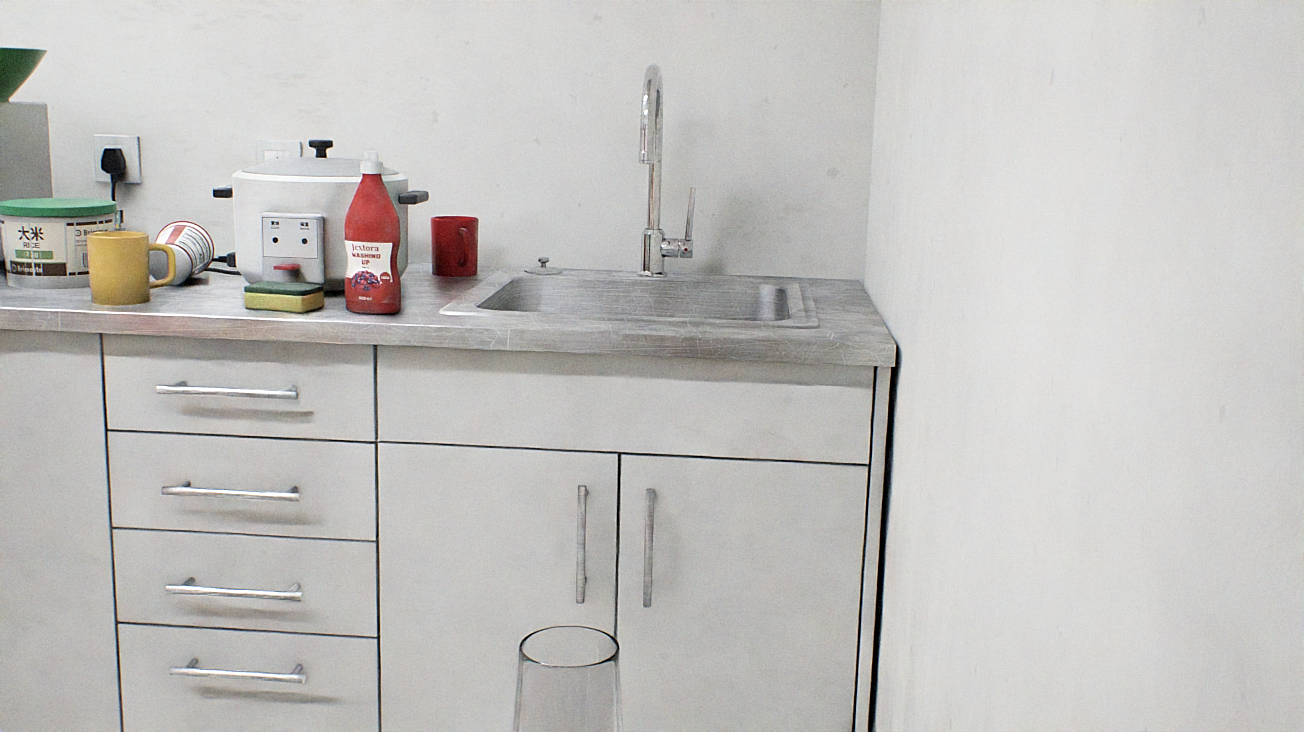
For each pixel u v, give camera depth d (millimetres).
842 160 2265
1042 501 882
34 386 1838
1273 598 497
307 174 1920
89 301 1847
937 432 1368
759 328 1782
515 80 2284
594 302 2218
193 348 1809
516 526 1821
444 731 1888
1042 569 874
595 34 2258
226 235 2377
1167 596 619
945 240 1369
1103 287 753
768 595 1811
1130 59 718
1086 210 798
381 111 2312
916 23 1700
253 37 2305
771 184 2283
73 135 2364
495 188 2322
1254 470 521
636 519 1805
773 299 2185
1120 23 741
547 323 1774
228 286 2019
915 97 1677
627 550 1815
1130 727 667
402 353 1787
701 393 1765
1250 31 544
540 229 2329
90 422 1842
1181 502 605
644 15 2246
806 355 1703
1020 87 1013
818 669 1825
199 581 1874
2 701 1935
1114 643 702
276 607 1872
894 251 1845
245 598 1873
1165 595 622
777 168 2277
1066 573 810
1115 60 748
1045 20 935
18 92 2357
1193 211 605
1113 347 727
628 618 1833
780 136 2266
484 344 1734
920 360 1524
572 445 1792
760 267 2311
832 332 1767
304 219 1899
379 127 2318
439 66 2289
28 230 1921
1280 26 513
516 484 1809
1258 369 521
